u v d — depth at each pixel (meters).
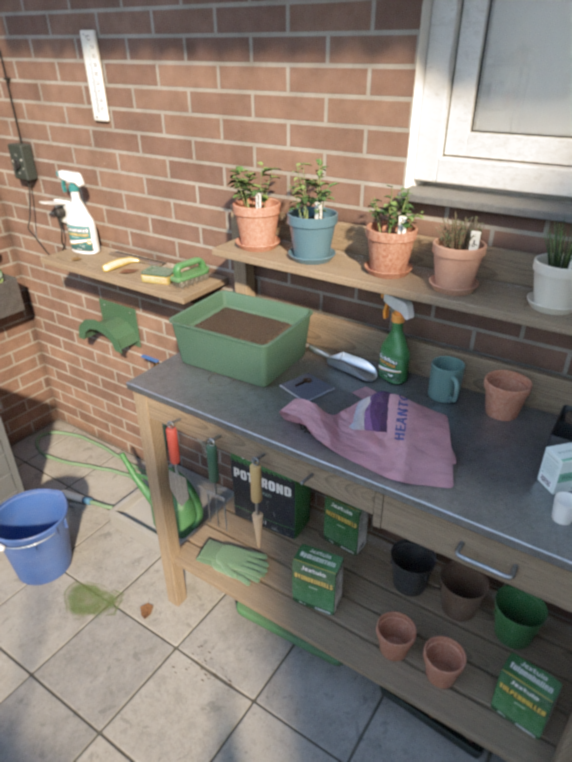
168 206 1.805
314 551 1.591
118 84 1.704
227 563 1.735
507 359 1.393
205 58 1.501
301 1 1.300
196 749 1.518
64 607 1.901
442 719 1.371
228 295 1.658
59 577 2.007
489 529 1.023
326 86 1.351
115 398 2.474
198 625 1.837
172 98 1.616
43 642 1.791
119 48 1.645
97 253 1.995
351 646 1.528
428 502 1.081
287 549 1.819
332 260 1.431
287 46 1.363
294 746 1.522
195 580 1.989
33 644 1.786
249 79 1.456
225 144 1.583
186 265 1.687
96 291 2.214
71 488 2.412
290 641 1.774
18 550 1.856
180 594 1.885
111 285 2.145
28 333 2.573
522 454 1.204
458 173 1.317
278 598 1.660
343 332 1.575
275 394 1.416
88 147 1.892
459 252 1.169
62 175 1.880
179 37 1.518
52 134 1.964
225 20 1.423
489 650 1.516
